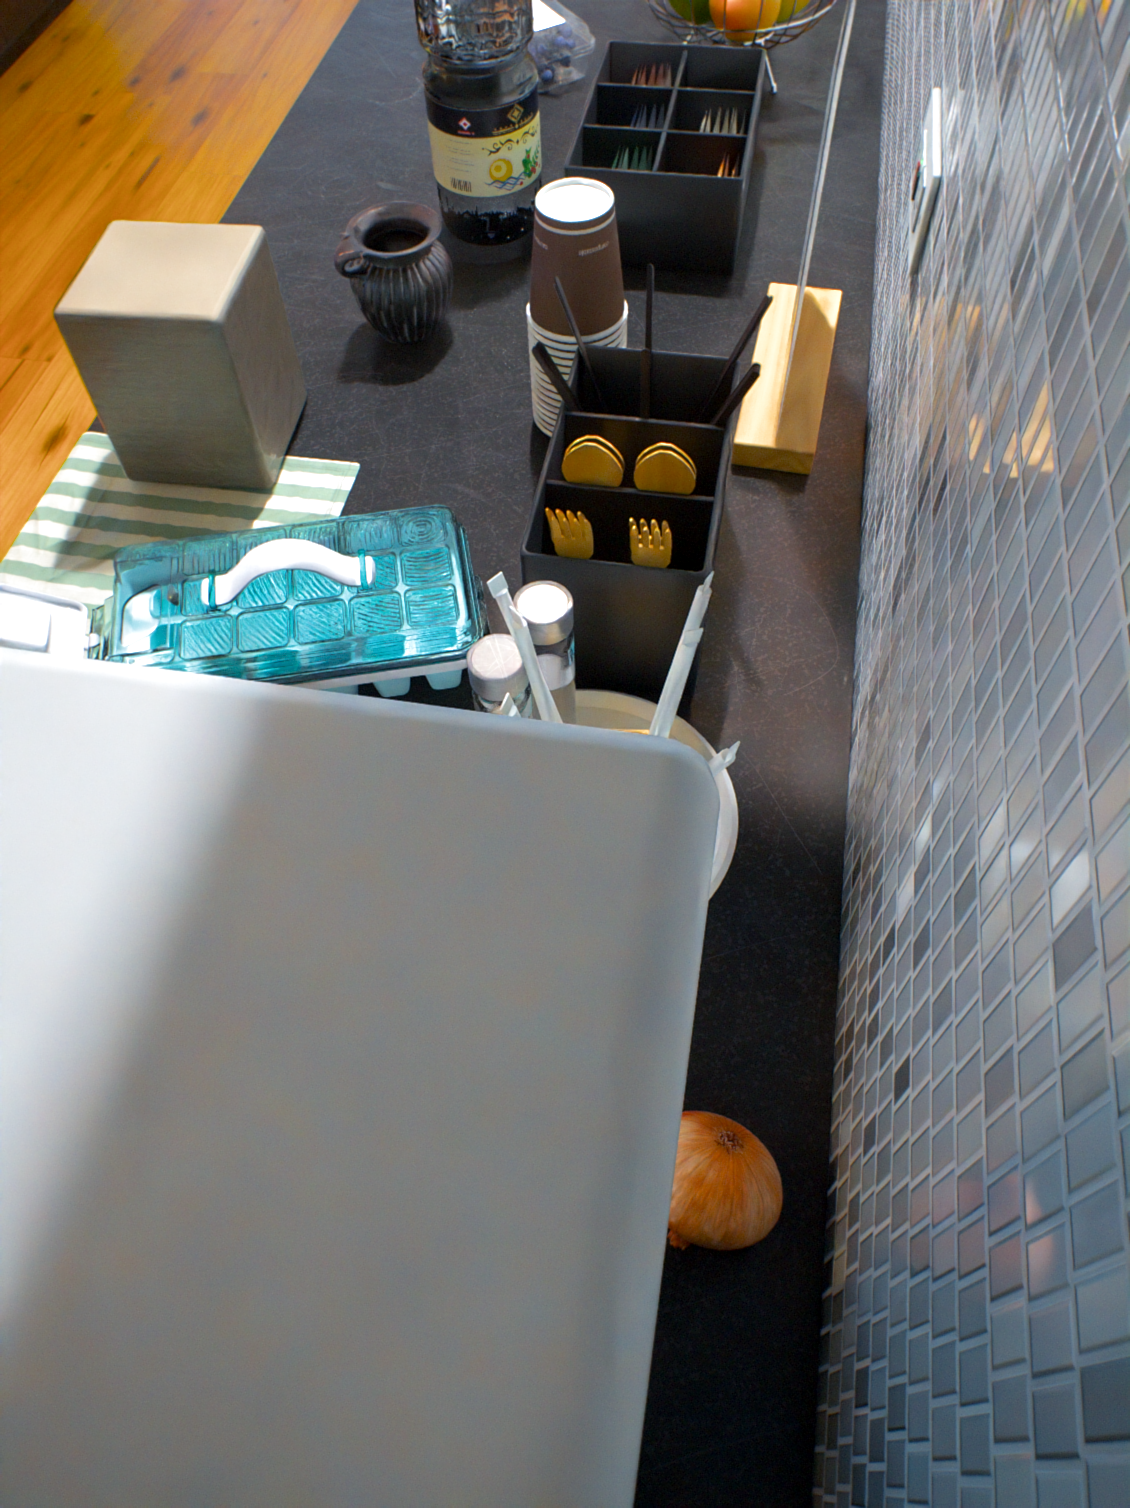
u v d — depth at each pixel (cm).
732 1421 53.1
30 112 303.6
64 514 89.0
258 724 18.4
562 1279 13.6
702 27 115.1
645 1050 15.3
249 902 16.6
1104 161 34.6
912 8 103.7
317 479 90.8
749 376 69.7
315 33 324.8
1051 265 39.3
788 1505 51.1
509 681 58.9
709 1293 56.2
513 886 16.6
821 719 75.9
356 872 16.8
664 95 107.9
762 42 121.6
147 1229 14.0
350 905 16.5
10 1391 13.1
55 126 298.8
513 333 101.0
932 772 47.5
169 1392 13.0
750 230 109.1
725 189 98.1
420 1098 14.9
